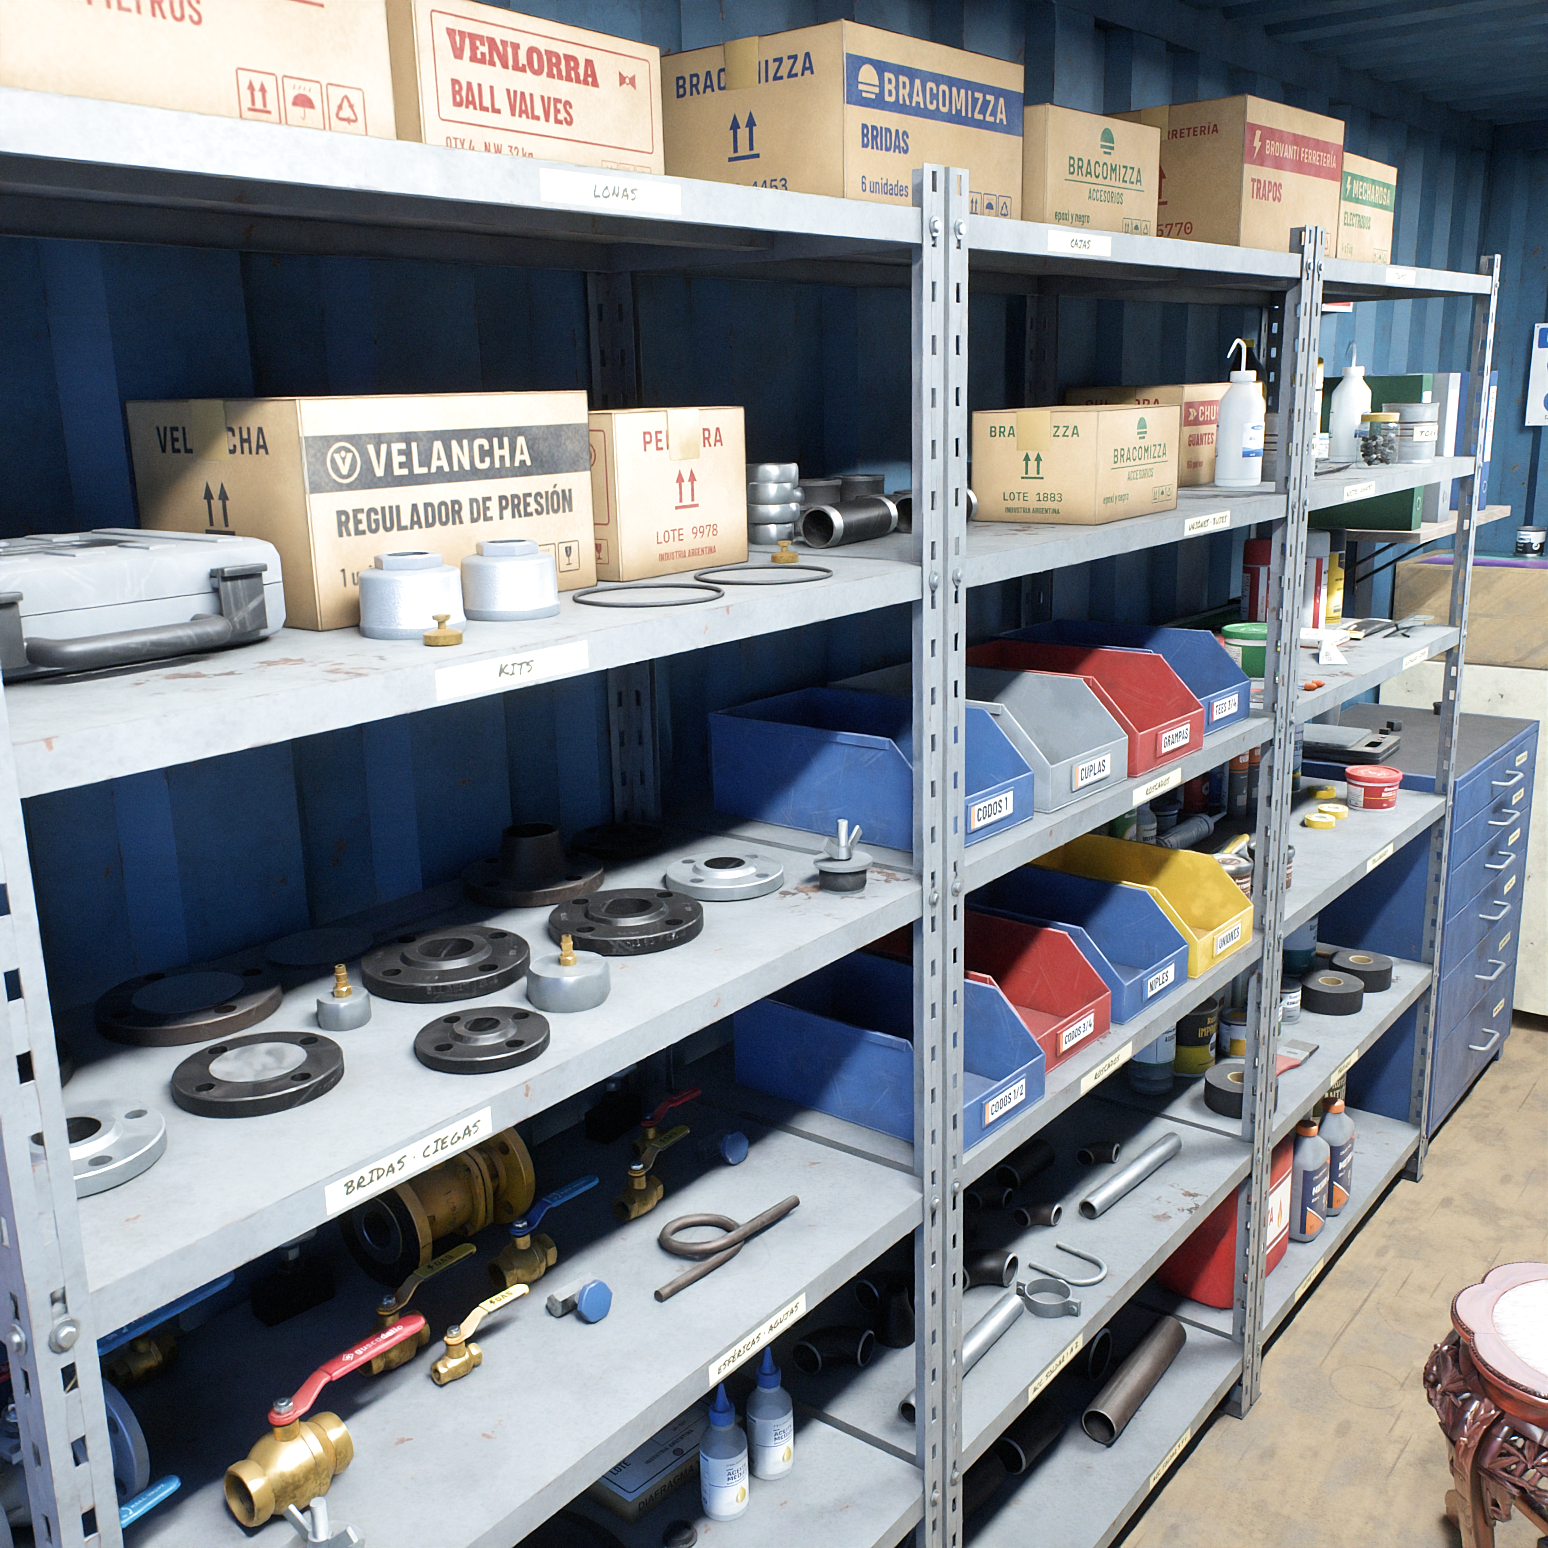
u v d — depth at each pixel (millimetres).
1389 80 3688
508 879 1658
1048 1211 2390
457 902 1650
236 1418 1402
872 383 2243
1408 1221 3342
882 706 2014
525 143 1309
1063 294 2554
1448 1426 2138
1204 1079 2884
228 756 1492
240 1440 1373
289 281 1519
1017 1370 2057
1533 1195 3437
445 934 1480
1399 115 3822
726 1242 1621
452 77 1239
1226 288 3147
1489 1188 3469
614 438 1475
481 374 1721
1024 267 2051
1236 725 2381
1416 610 4259
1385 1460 2621
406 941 1496
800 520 1911
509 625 1254
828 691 2066
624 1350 1483
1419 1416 2728
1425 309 4192
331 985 1429
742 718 1897
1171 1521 2492
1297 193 2546
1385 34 3205
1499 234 4504
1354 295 3225
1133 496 2032
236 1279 1579
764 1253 1640
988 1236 2376
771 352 2054
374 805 1675
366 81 1149
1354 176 2776
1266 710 2472
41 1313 925
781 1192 1761
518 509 1391
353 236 1517
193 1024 1306
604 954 1481
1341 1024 3112
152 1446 1370
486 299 1713
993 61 1825
